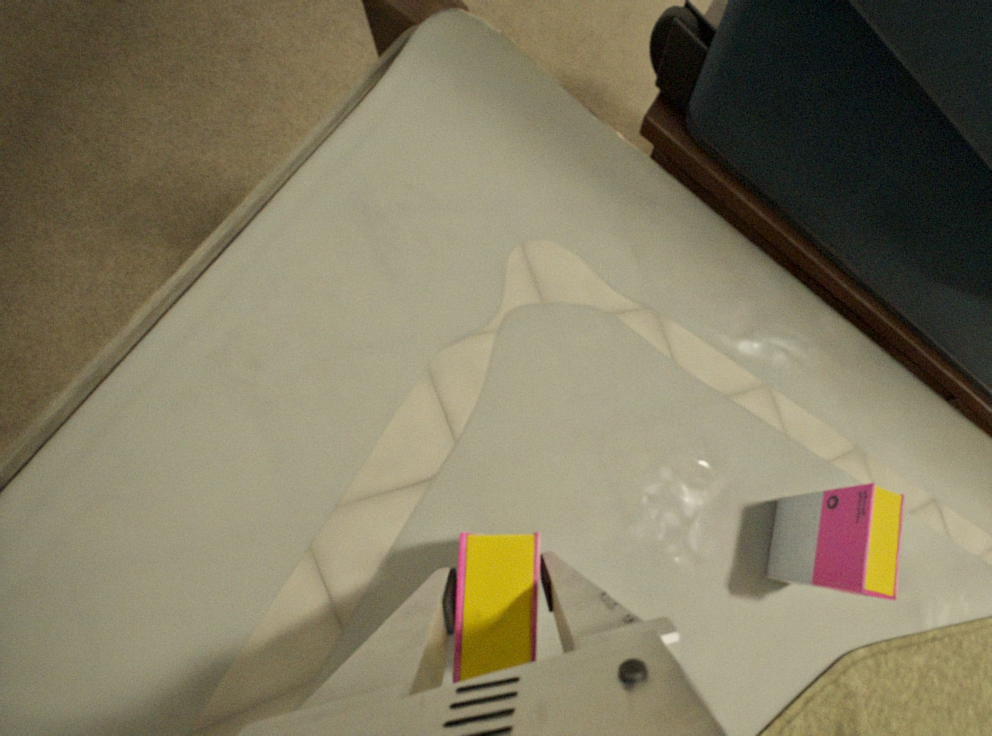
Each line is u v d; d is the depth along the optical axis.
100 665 0.175
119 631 0.178
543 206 0.283
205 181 0.613
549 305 0.276
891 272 0.466
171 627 0.185
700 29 0.368
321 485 0.214
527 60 0.853
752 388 0.340
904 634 0.380
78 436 0.182
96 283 0.552
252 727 0.074
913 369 0.574
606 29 0.945
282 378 0.212
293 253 0.221
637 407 0.294
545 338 0.272
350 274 0.230
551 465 0.264
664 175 0.449
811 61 0.327
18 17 0.552
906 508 0.402
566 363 0.276
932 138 0.343
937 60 0.264
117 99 0.583
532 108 0.288
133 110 0.589
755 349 0.346
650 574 0.283
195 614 0.189
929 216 0.398
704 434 0.315
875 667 0.352
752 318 0.349
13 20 0.549
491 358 0.257
